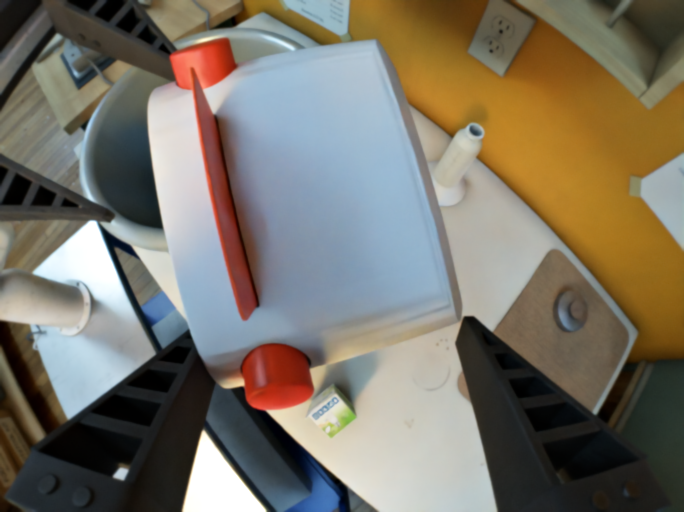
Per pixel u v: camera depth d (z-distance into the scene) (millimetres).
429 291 91
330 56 89
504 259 543
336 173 87
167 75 115
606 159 373
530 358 494
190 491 486
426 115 623
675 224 329
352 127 87
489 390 81
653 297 439
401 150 90
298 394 85
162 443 59
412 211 89
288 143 85
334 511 1125
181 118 82
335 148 87
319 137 86
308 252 86
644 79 187
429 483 440
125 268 1368
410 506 429
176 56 77
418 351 498
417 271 90
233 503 485
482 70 439
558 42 310
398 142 90
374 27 527
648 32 209
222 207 64
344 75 87
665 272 389
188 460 70
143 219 342
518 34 341
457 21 399
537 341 502
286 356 85
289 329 86
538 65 359
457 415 471
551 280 532
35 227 1405
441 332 507
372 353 496
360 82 88
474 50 415
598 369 489
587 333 507
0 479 720
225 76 86
